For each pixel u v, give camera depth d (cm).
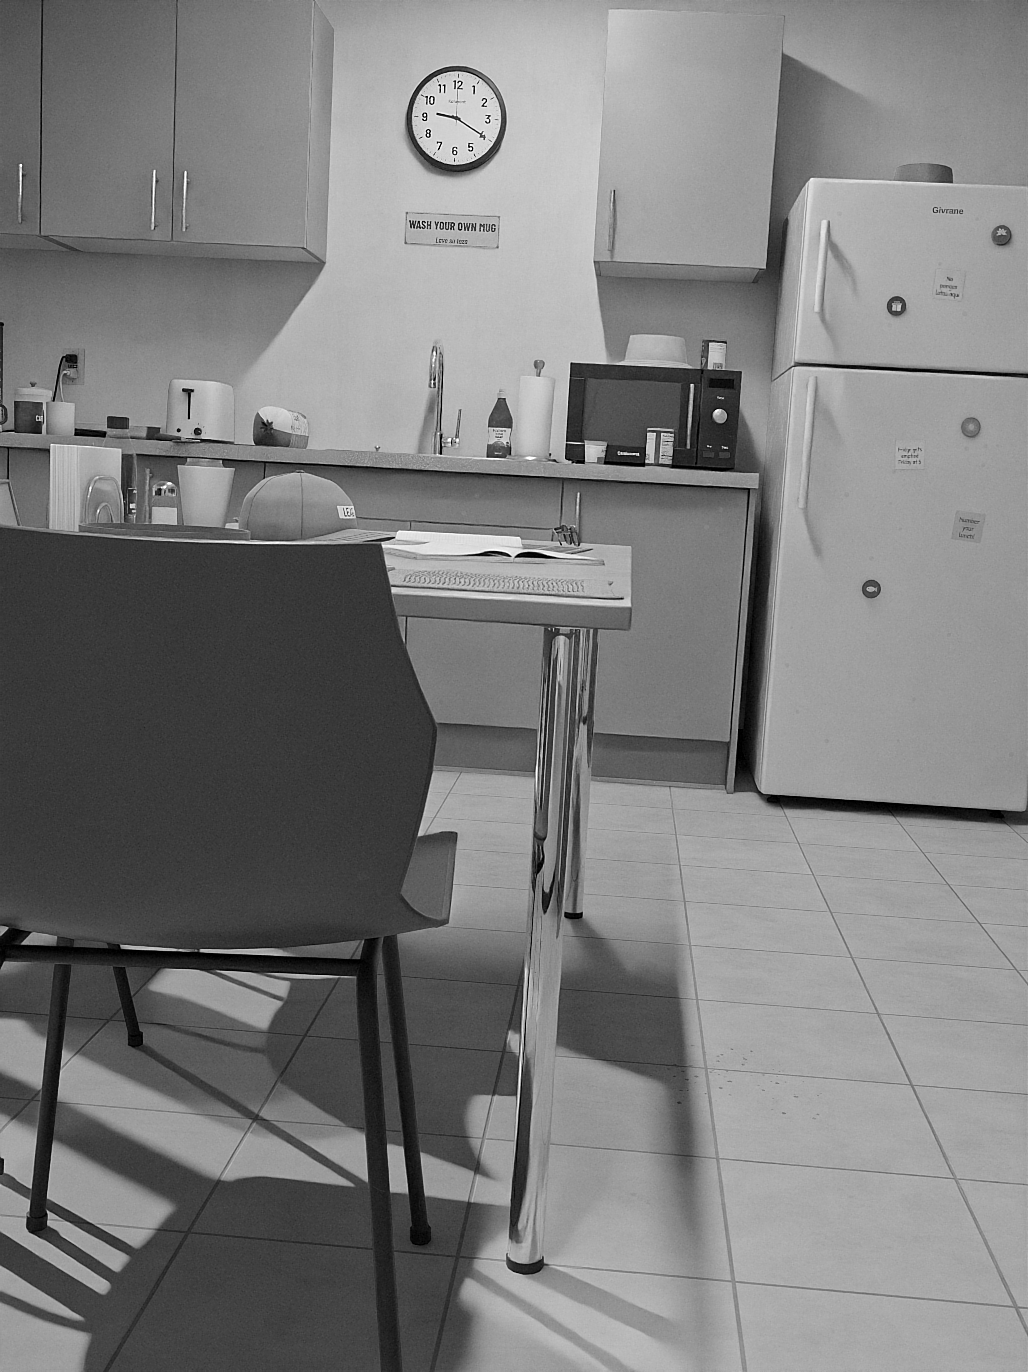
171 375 482.8
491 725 431.6
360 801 118.4
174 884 118.9
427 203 469.4
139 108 440.3
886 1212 182.4
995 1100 218.6
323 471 425.0
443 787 416.5
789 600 403.8
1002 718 403.9
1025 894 336.2
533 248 468.9
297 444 466.4
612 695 427.7
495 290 471.5
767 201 430.9
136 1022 220.6
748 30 424.8
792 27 454.3
